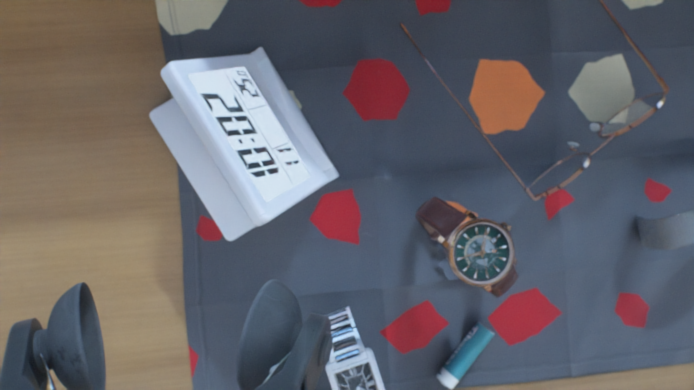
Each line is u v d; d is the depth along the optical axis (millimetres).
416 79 368
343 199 365
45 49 346
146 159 353
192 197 355
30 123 346
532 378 381
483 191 374
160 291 356
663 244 358
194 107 281
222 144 283
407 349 371
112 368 354
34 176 347
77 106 348
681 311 391
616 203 384
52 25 346
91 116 349
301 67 361
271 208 292
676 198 388
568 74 376
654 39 384
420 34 368
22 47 344
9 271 347
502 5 373
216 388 360
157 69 353
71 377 165
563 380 384
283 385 155
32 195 347
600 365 385
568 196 379
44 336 173
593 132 381
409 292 370
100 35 349
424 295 372
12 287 347
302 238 363
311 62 361
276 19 358
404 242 369
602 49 381
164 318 357
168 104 347
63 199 349
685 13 386
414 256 371
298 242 363
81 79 348
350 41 363
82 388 167
